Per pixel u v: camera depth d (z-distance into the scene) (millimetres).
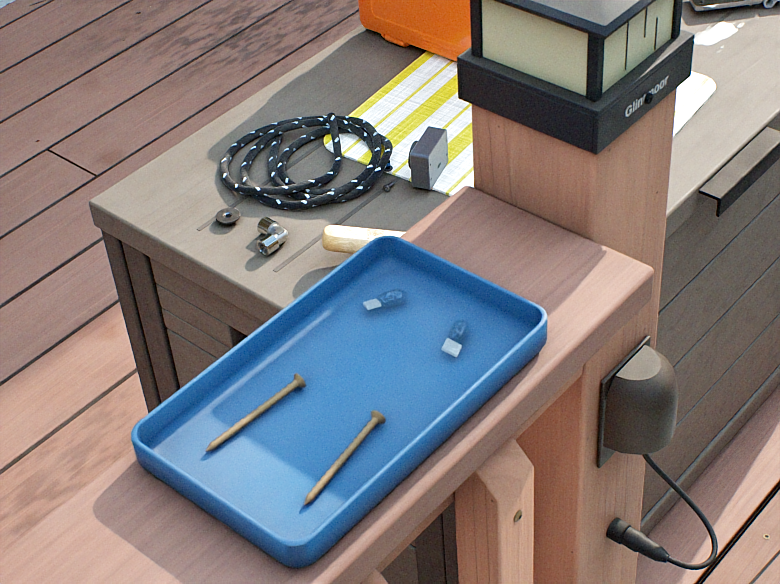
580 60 744
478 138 828
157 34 2817
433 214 835
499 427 711
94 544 661
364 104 1570
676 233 1453
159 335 1555
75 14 2902
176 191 1474
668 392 907
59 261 2285
